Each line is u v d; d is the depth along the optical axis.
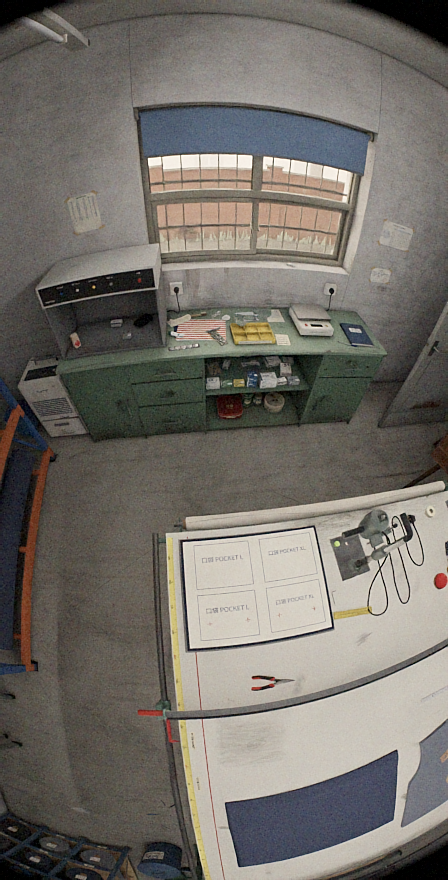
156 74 0.595
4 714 1.132
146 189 1.376
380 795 0.385
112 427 2.302
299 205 1.539
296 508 1.354
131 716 1.286
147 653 1.551
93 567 1.871
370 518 0.871
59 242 1.470
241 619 0.954
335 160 1.117
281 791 0.518
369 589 0.987
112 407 2.105
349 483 2.200
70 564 1.875
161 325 1.674
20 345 2.108
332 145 1.024
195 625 0.945
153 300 1.919
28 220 1.272
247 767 0.611
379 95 0.552
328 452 2.367
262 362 2.319
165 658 1.536
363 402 2.682
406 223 1.385
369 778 0.475
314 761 0.596
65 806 0.687
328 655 0.867
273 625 0.935
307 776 0.553
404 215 1.333
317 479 2.231
